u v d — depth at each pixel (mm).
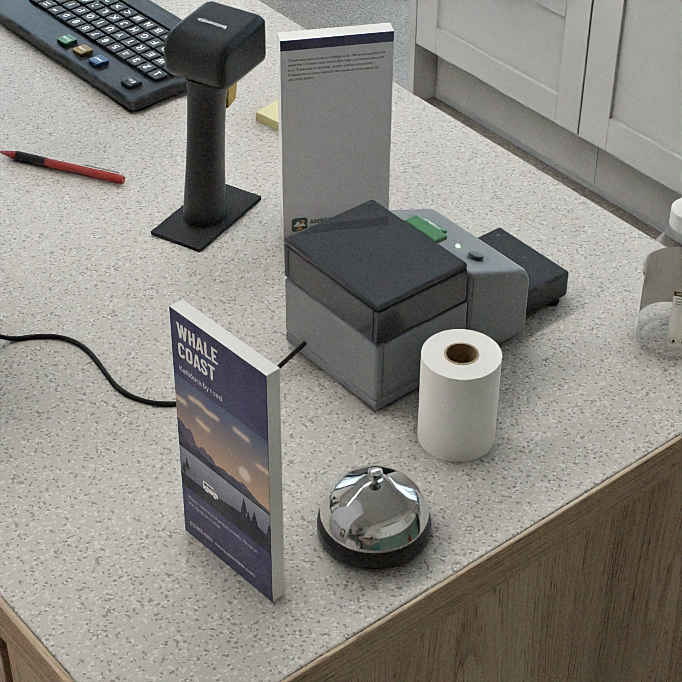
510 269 1357
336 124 1448
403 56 3689
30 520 1235
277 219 1550
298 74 1409
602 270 1490
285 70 1404
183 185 1595
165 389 1355
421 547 1204
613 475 1279
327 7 3872
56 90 1736
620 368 1381
